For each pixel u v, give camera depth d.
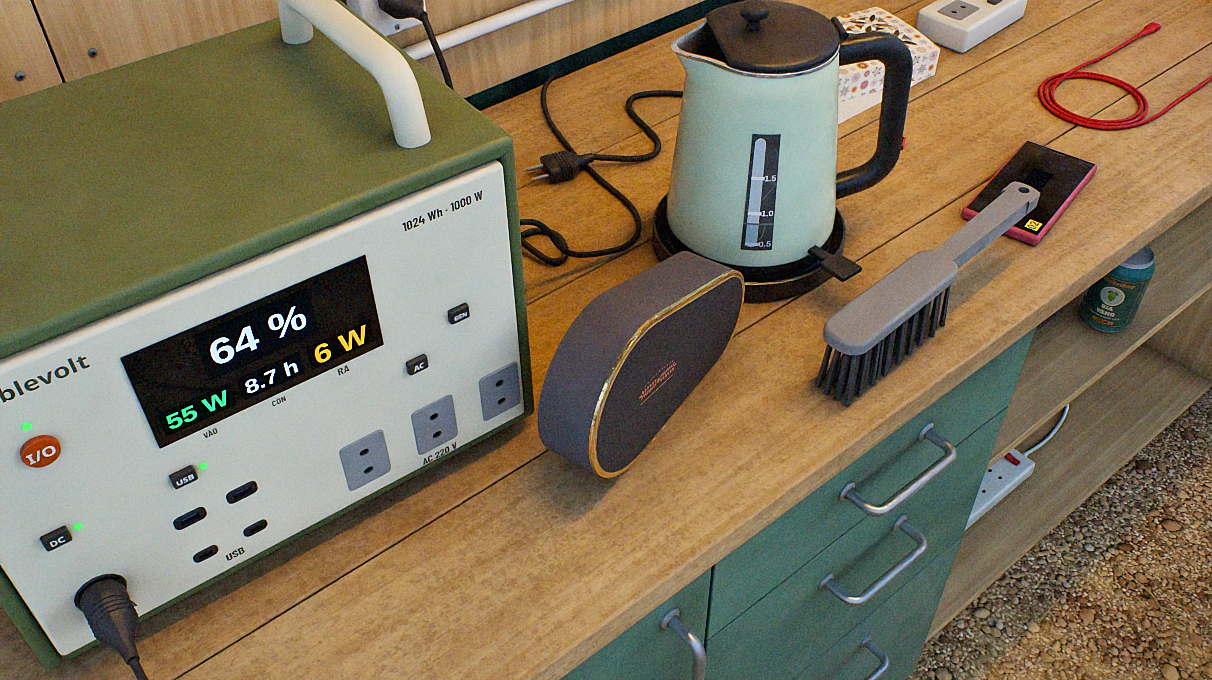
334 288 0.692
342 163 0.698
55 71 0.946
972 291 1.035
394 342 0.753
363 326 0.725
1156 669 1.669
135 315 0.617
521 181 1.174
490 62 1.255
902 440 1.031
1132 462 1.970
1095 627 1.723
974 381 1.074
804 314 1.013
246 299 0.657
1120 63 1.348
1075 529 1.862
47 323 0.592
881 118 1.017
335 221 0.671
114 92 0.765
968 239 0.975
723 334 0.948
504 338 0.821
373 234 0.689
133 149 0.712
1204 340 1.947
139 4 0.962
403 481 0.849
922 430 1.048
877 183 1.061
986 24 1.369
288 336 0.690
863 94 1.295
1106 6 1.460
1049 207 1.110
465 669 0.749
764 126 0.924
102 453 0.655
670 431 0.908
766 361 0.968
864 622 1.271
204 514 0.732
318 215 0.661
